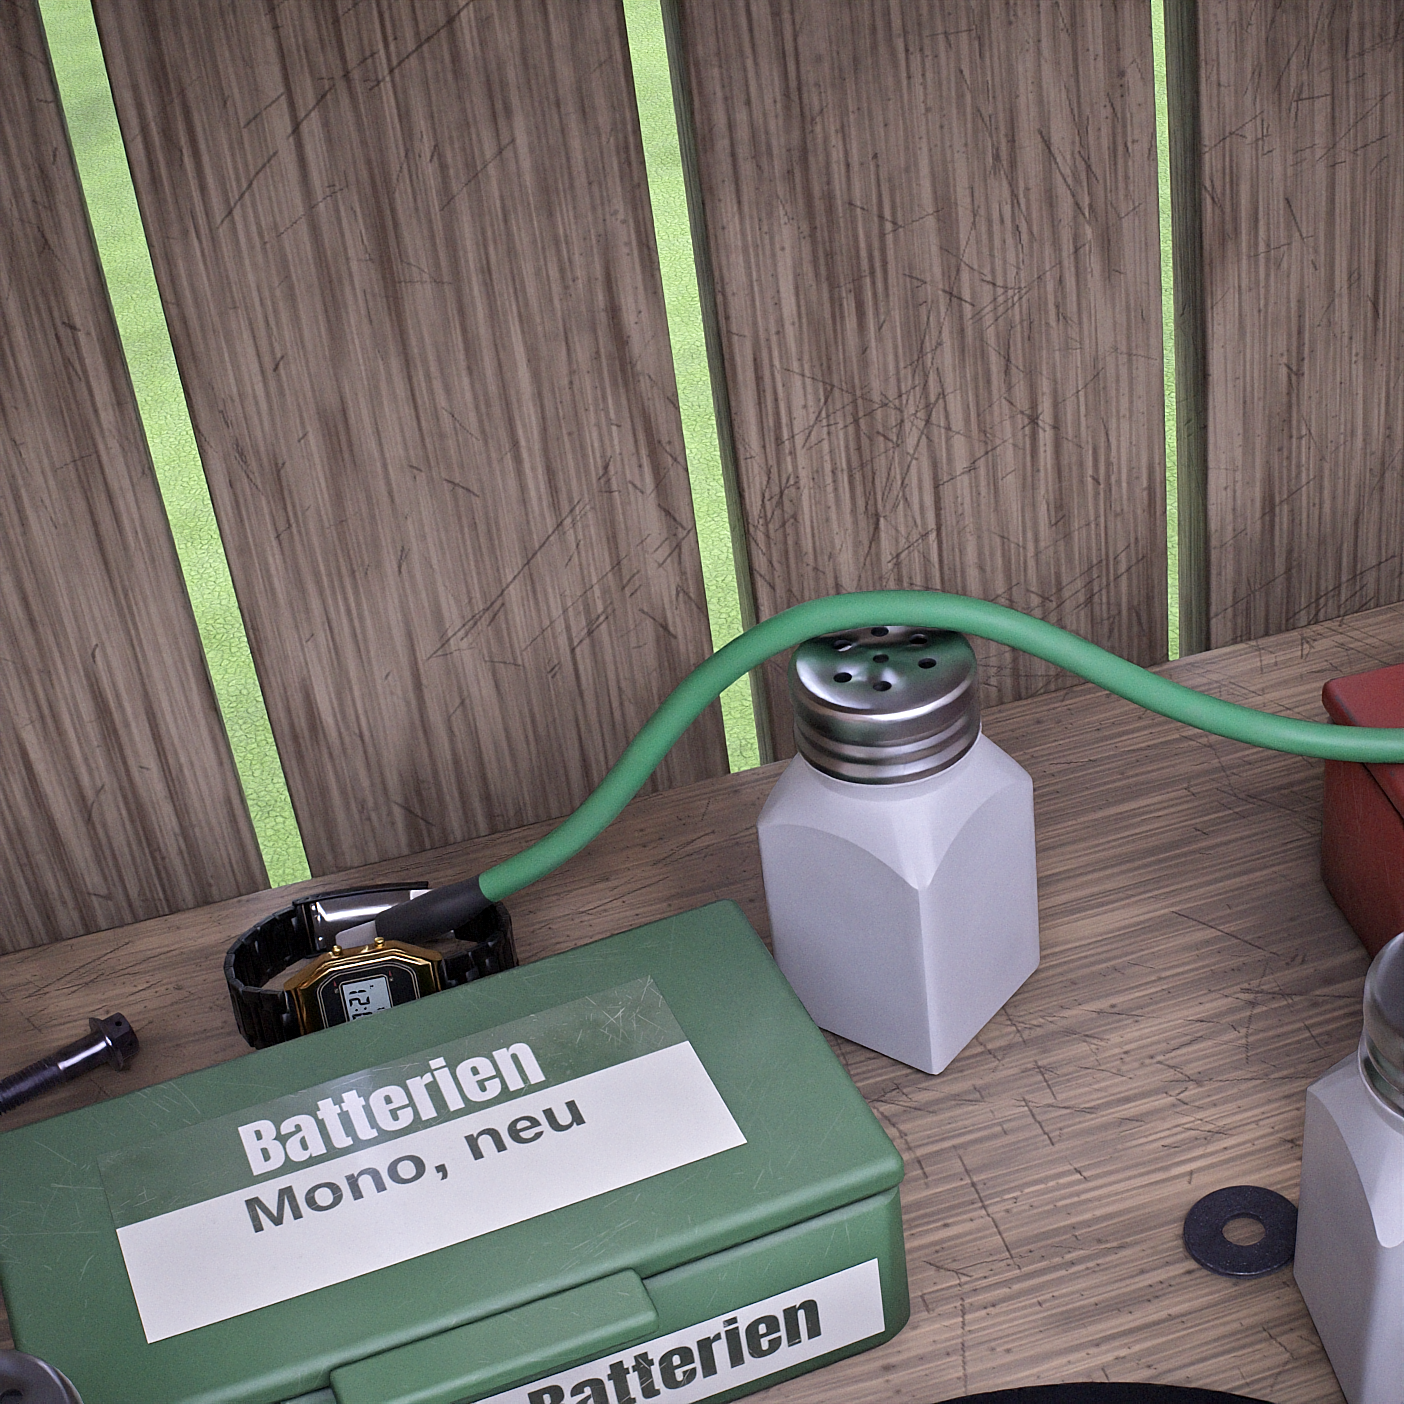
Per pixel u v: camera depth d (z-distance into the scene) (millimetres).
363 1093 487
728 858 622
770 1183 456
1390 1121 423
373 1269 448
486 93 555
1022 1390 466
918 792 517
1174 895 590
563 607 636
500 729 652
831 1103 471
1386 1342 436
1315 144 620
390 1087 488
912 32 574
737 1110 473
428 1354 431
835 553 649
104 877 643
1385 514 693
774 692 668
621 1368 459
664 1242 447
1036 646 521
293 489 597
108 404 571
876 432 632
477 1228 454
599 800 556
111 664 609
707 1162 462
